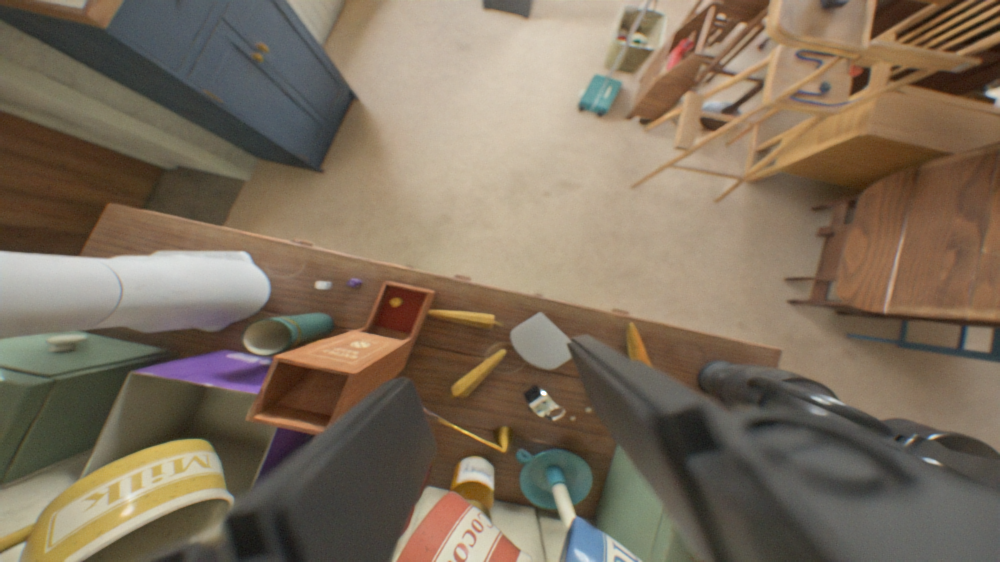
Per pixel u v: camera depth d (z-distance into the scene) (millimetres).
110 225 379
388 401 52
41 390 254
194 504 195
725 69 1289
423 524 181
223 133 1036
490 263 1277
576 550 185
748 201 1352
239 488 291
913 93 929
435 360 377
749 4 1054
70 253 1081
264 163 1284
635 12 1266
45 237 1009
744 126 1390
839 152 1042
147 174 1209
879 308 936
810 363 1285
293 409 224
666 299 1290
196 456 195
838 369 1287
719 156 1369
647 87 1182
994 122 930
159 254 368
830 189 1374
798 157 1128
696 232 1327
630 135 1363
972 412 1290
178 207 1250
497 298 388
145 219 381
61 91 718
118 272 241
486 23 1394
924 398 1288
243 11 775
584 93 1311
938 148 913
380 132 1319
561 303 390
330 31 1360
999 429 1287
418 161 1312
